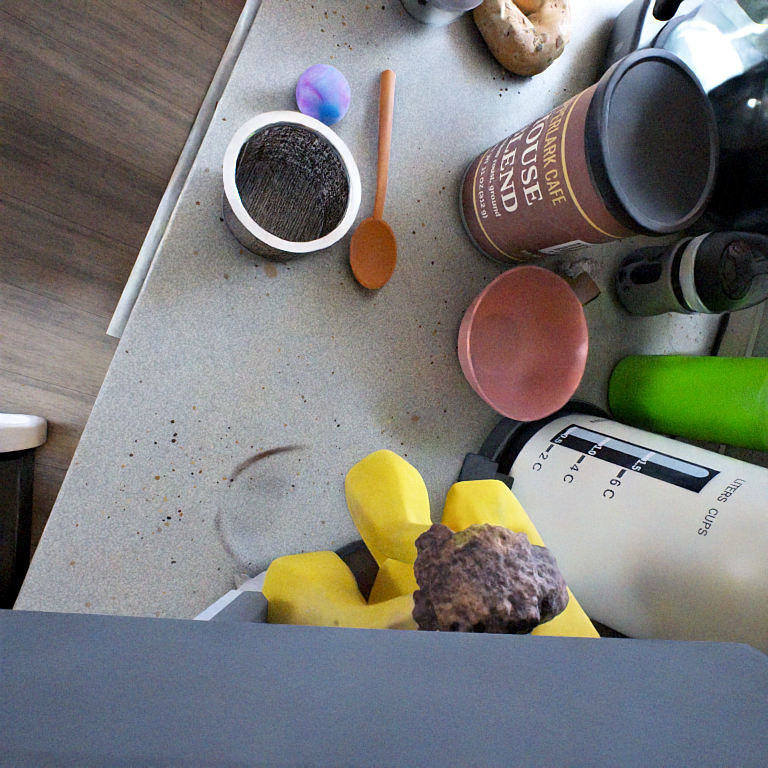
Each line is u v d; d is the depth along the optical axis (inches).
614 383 17.32
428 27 13.83
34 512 40.43
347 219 10.70
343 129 12.95
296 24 12.25
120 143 41.41
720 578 9.13
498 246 14.15
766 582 8.56
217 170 11.69
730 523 9.45
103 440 11.01
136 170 42.06
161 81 42.42
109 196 41.33
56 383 40.55
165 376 11.49
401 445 14.30
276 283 12.47
